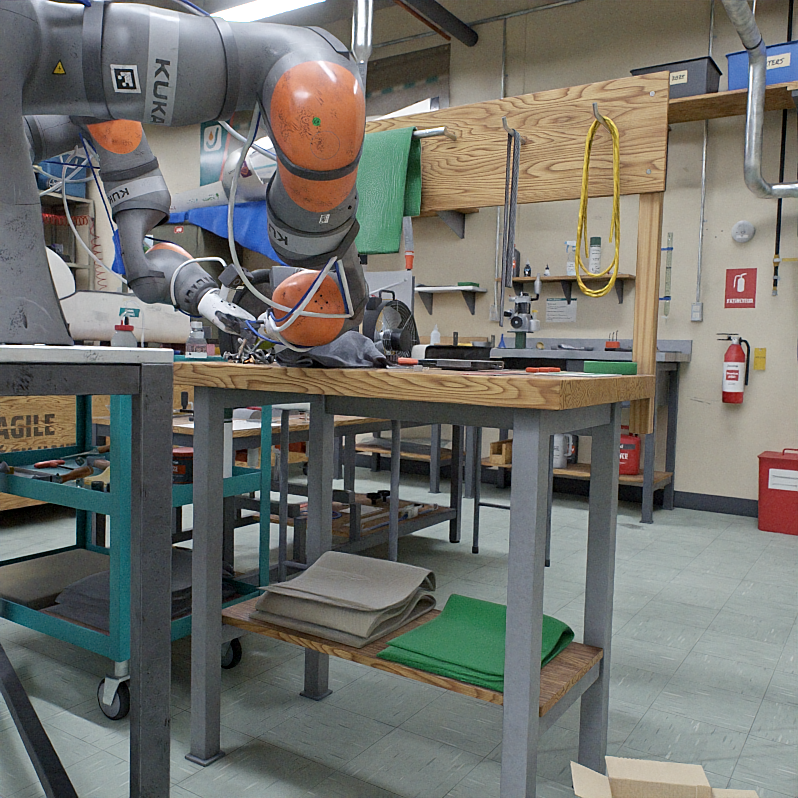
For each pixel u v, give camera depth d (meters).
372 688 2.009
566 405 1.137
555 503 4.572
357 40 3.080
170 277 1.762
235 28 0.979
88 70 0.909
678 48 4.444
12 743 1.688
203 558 1.600
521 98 1.668
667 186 4.506
